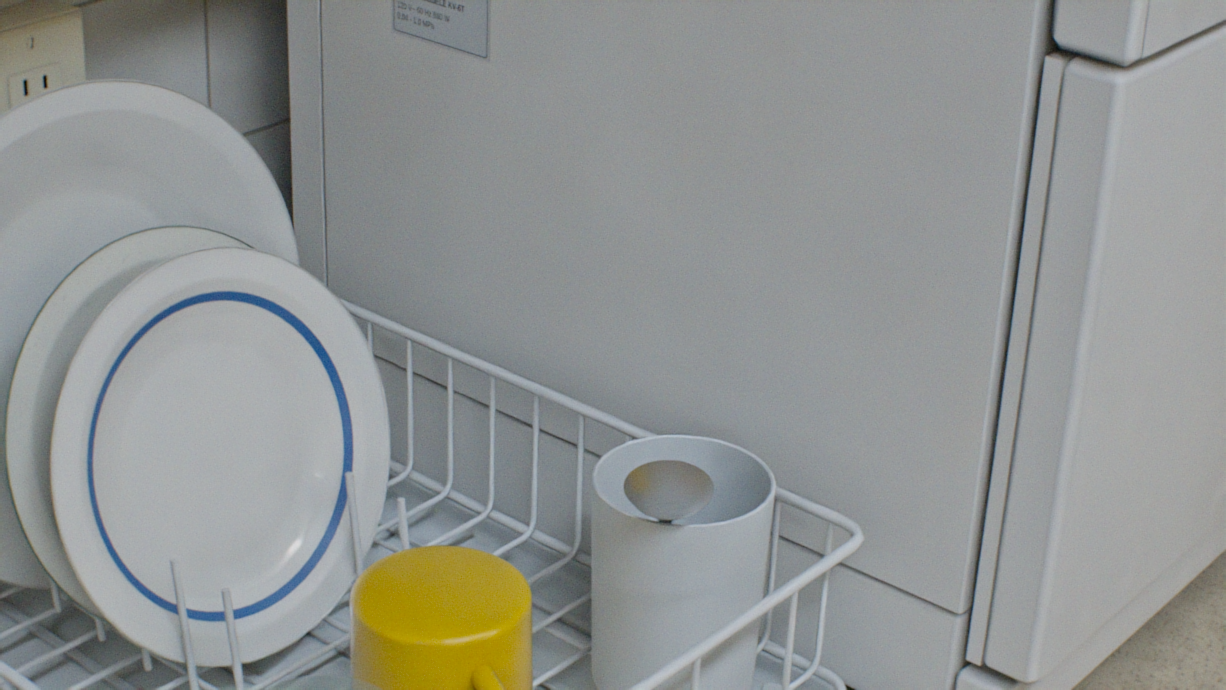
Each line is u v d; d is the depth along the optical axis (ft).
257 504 3.327
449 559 3.008
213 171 3.494
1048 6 2.789
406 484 3.945
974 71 2.864
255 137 4.151
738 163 3.193
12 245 3.274
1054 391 2.961
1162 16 2.737
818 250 3.148
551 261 3.527
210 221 3.538
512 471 3.769
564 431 3.645
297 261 3.660
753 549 3.102
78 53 3.596
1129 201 2.858
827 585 3.277
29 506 3.093
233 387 3.287
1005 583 3.132
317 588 3.370
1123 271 2.918
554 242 3.507
